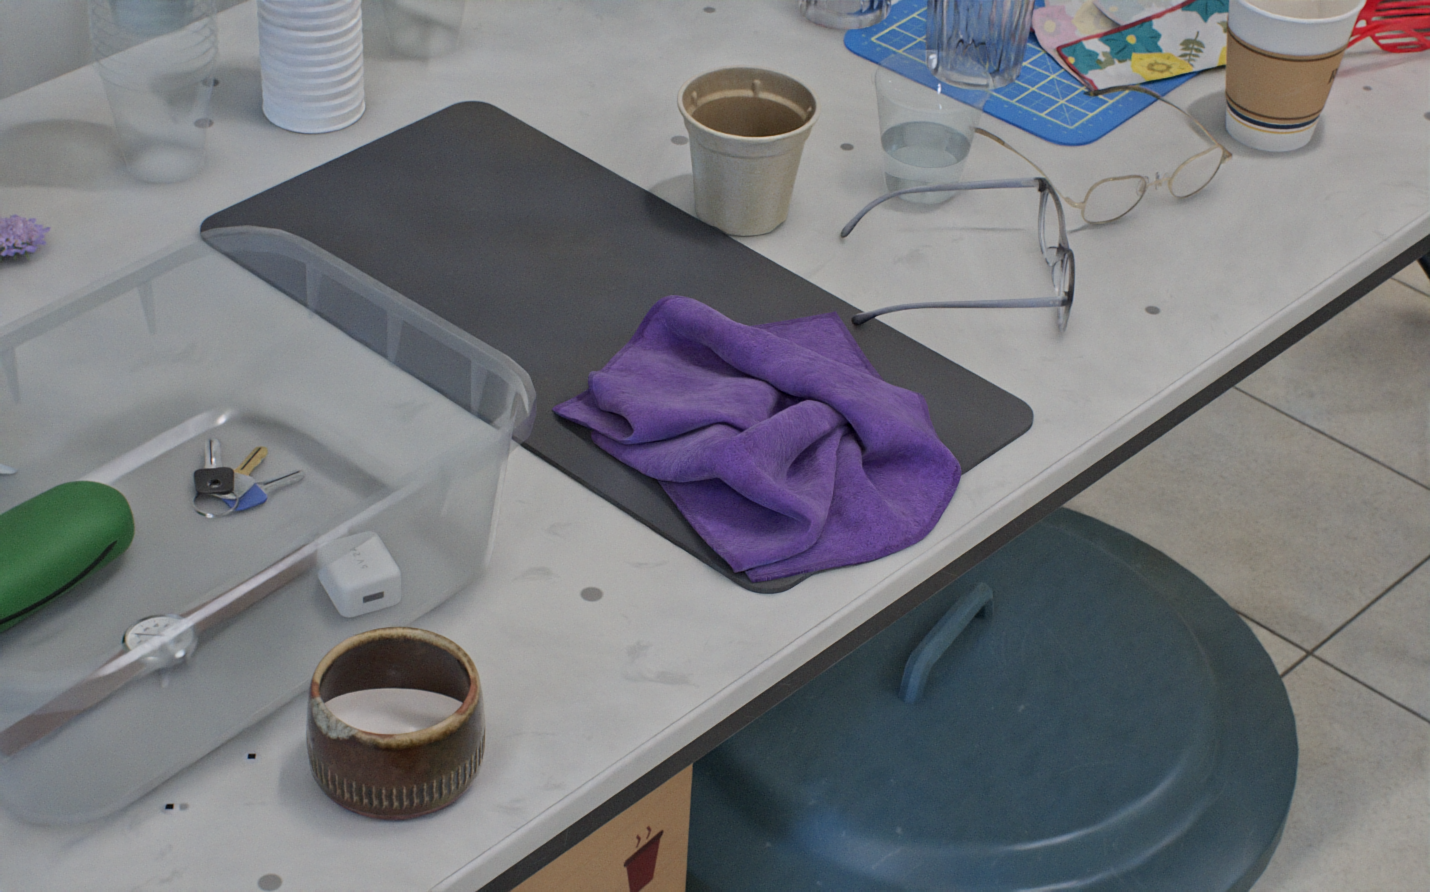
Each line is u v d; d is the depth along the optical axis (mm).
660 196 1922
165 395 1716
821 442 1677
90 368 1733
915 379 1763
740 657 1555
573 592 1591
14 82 2031
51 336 1757
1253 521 2880
